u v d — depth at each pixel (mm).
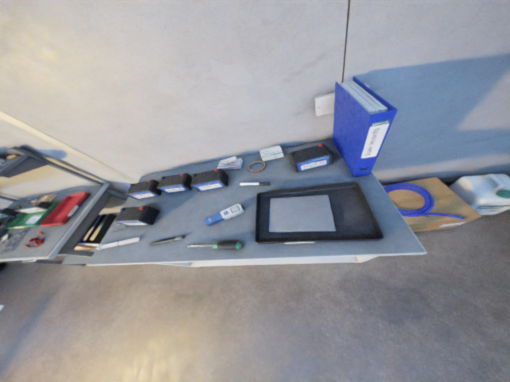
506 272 879
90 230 1294
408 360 786
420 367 764
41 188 1294
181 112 711
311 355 881
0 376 1245
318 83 608
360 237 507
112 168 1063
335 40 498
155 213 807
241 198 743
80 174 1075
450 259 972
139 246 727
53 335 1334
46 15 447
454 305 855
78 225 991
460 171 1125
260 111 709
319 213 581
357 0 426
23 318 1511
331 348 877
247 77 588
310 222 569
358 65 557
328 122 762
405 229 492
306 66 559
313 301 1022
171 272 1401
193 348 1036
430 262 988
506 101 676
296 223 581
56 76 581
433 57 539
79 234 1005
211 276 1288
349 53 527
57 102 667
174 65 554
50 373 1166
